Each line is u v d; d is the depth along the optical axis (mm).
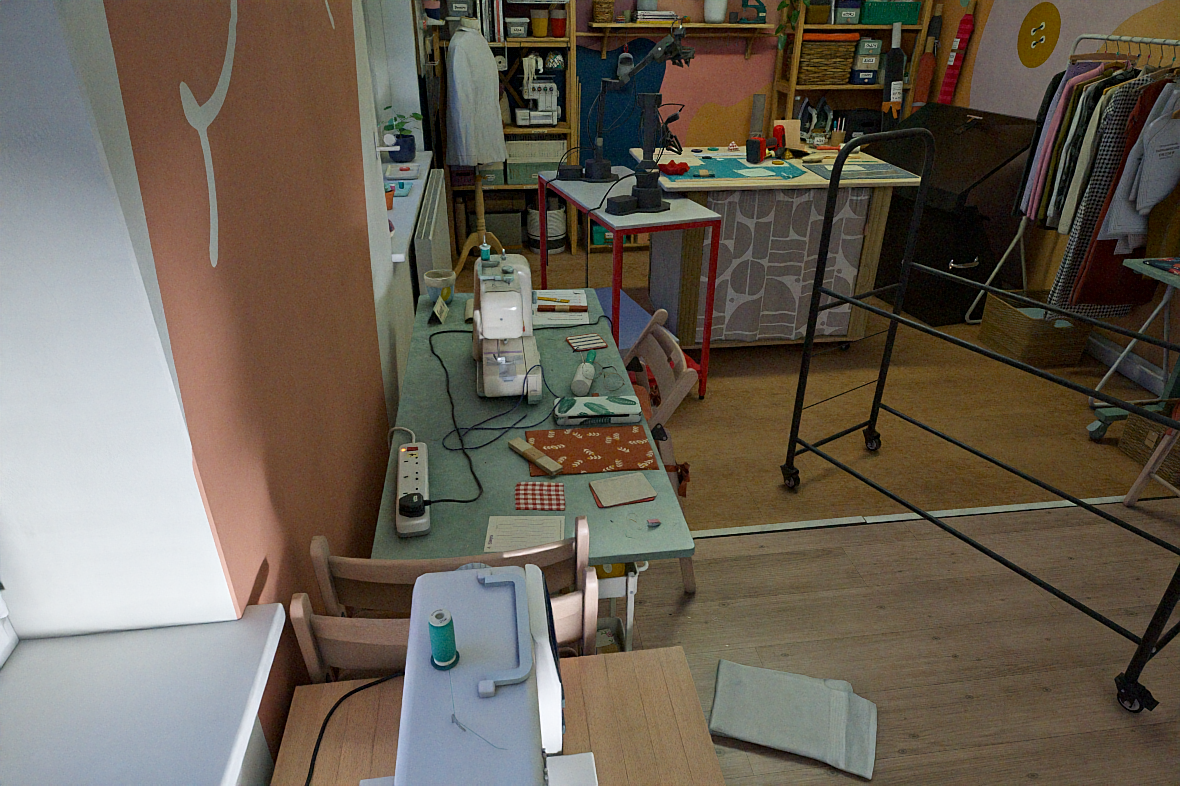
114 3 709
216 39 979
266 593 1048
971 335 4112
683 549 1390
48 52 629
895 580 2389
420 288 3162
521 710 714
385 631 1071
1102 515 2356
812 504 2740
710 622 2223
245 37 1101
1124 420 3304
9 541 844
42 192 679
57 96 645
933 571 2428
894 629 2205
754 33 4969
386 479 1579
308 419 1332
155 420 800
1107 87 3214
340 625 1072
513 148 4911
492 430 1759
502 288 1791
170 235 803
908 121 4556
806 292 3681
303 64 1453
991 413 3348
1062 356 3776
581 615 1155
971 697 1994
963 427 3238
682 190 3255
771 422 3260
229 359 957
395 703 1061
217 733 800
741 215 3432
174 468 830
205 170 914
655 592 2332
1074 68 3417
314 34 1566
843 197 3472
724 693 1969
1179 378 3058
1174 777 1795
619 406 1795
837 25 4810
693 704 1064
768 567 2438
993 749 1857
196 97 899
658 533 1430
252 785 950
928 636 2182
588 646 1179
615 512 1486
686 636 2174
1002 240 4535
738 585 2362
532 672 758
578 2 4858
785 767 1809
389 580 1198
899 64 4874
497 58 4666
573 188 3427
